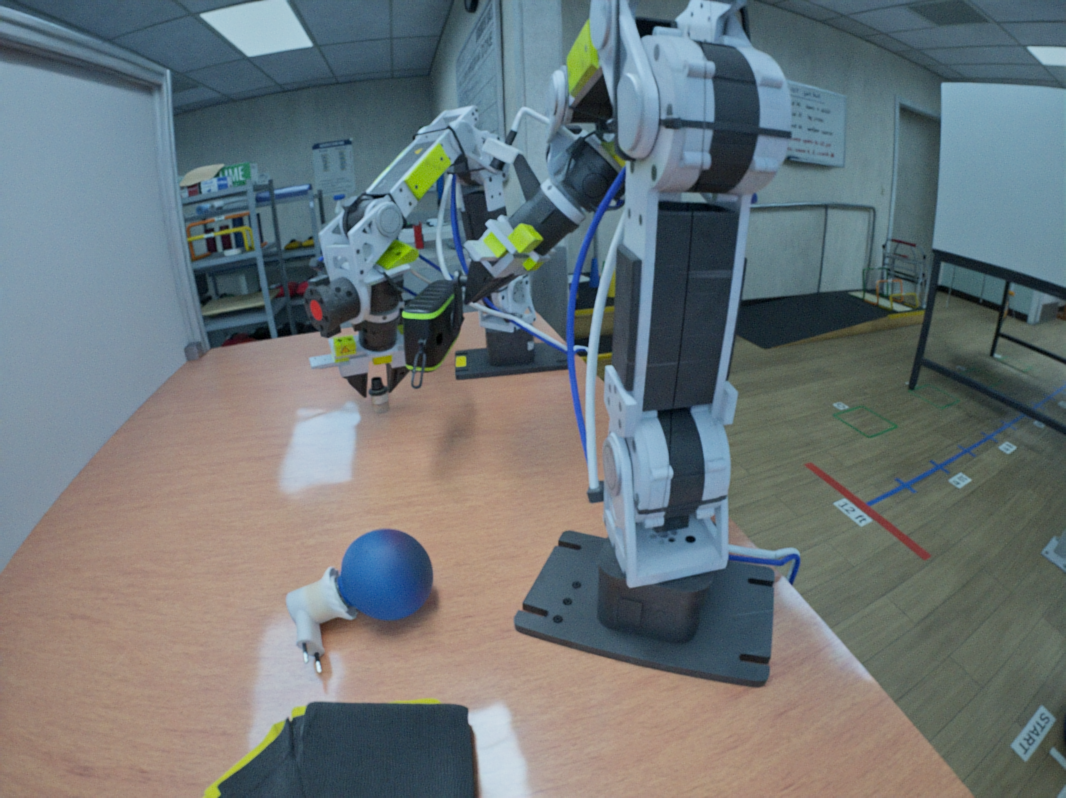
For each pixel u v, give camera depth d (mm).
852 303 3863
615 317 305
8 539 352
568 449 628
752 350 3162
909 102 3803
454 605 391
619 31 217
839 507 1607
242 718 263
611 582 330
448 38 2981
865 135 3804
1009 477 1575
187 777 204
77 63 479
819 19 3172
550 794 234
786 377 2731
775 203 3716
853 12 2820
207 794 195
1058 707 612
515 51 1399
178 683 277
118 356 707
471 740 272
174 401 791
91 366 616
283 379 877
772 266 4012
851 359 2960
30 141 413
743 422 2264
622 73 226
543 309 1714
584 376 844
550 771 250
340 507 518
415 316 492
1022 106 1383
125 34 1704
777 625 346
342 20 2618
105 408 648
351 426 698
